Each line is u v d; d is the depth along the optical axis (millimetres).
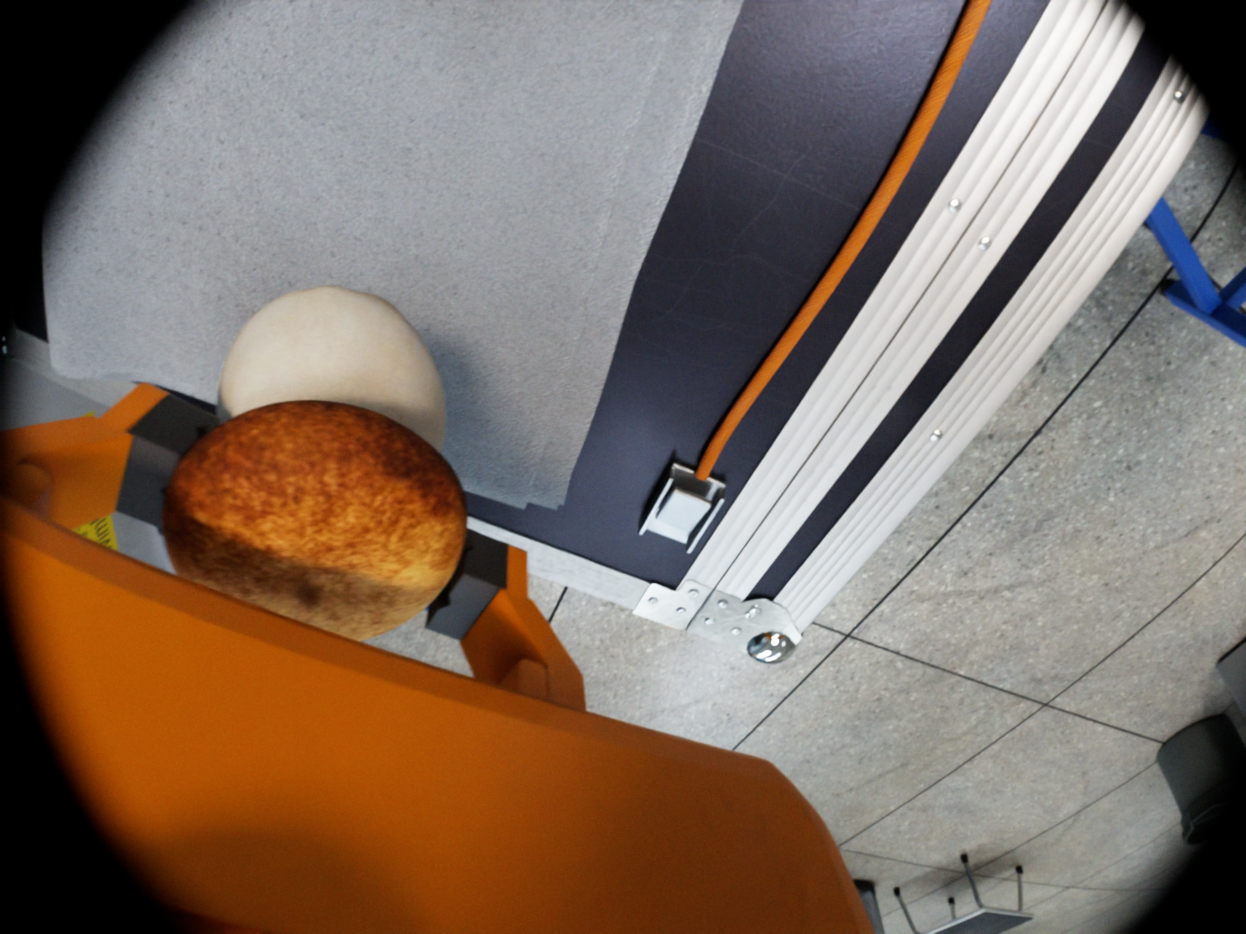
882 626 1327
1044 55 205
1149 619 1267
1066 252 248
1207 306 731
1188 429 986
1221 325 717
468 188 243
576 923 64
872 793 1762
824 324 280
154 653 56
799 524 348
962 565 1208
